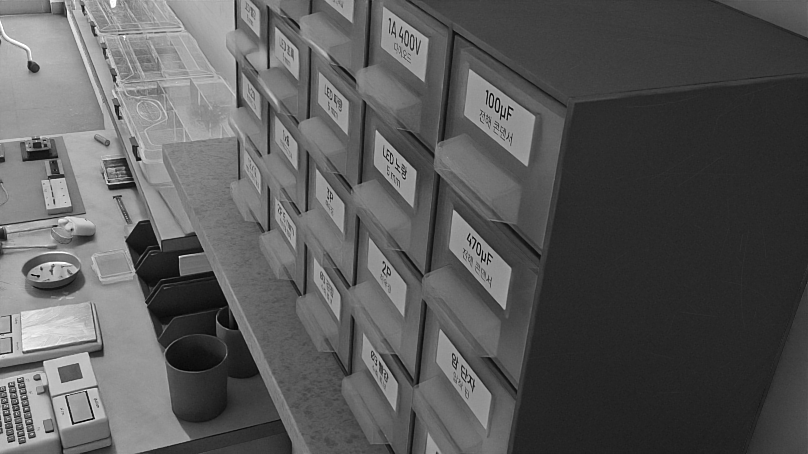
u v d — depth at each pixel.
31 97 4.295
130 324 1.569
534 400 0.393
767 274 0.420
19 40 4.994
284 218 0.707
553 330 0.375
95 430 1.276
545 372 0.387
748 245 0.403
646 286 0.387
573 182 0.339
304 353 0.640
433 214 0.445
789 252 0.418
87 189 1.992
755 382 0.461
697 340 0.422
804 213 0.408
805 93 0.369
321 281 0.639
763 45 0.399
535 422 0.401
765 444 0.534
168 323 1.567
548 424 0.405
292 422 0.579
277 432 1.394
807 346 0.494
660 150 0.350
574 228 0.351
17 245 1.768
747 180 0.380
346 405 0.595
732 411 0.466
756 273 0.416
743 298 0.421
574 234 0.353
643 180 0.354
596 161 0.338
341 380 0.617
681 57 0.374
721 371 0.443
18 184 1.983
